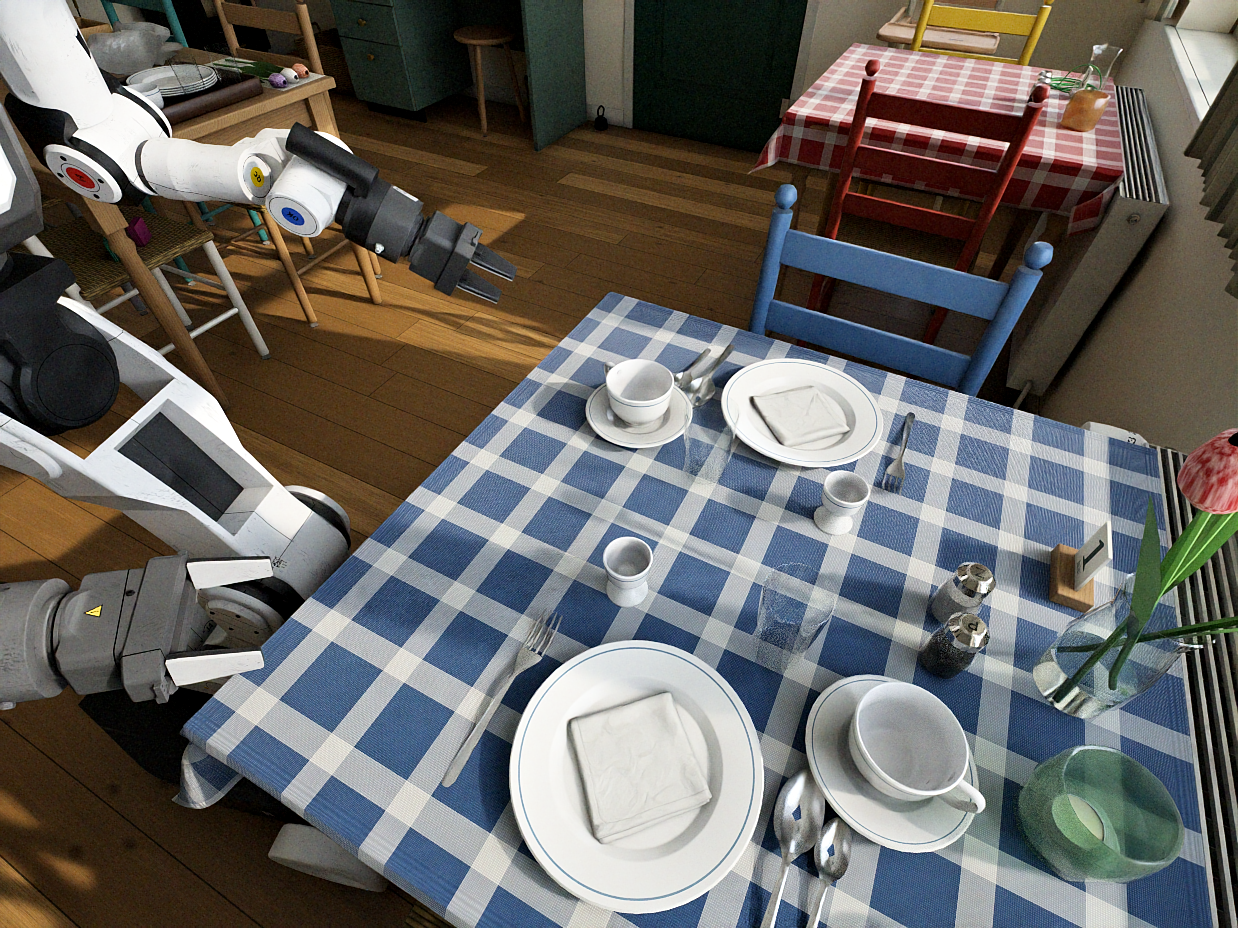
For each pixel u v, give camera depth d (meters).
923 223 1.565
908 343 0.960
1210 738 0.572
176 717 1.114
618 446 0.785
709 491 0.736
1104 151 1.484
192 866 1.101
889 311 2.344
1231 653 0.659
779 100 3.168
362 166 0.722
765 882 0.469
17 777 1.197
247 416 1.900
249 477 0.795
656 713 0.546
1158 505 0.727
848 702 0.551
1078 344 1.707
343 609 0.621
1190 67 1.630
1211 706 0.623
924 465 0.769
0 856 1.108
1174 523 0.750
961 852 0.485
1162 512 0.719
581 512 0.711
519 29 3.472
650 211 2.890
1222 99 1.085
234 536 0.743
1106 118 1.643
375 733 0.539
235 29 3.963
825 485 0.665
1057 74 1.912
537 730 0.528
